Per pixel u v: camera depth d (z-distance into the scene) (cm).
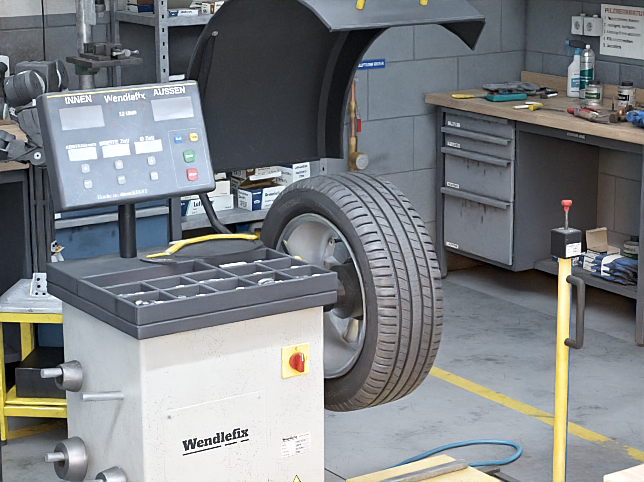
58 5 604.7
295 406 392.6
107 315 369.9
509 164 672.6
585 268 672.6
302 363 387.0
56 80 510.7
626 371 591.4
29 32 600.2
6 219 555.5
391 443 519.2
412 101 708.4
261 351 383.7
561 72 721.1
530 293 700.0
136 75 628.9
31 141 485.2
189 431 376.1
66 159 381.8
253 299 373.4
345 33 463.2
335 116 474.5
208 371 376.2
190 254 401.7
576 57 692.0
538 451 511.3
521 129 663.1
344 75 467.6
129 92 392.9
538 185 679.4
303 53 463.0
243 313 372.6
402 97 704.8
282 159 475.3
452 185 707.3
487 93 687.0
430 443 518.9
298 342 389.4
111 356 378.7
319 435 398.5
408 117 708.8
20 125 489.5
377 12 395.5
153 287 372.9
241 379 381.9
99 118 387.6
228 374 379.5
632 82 665.5
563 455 445.0
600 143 624.7
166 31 586.0
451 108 696.4
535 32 732.1
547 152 678.7
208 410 378.0
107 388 383.1
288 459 394.5
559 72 722.2
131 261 397.4
